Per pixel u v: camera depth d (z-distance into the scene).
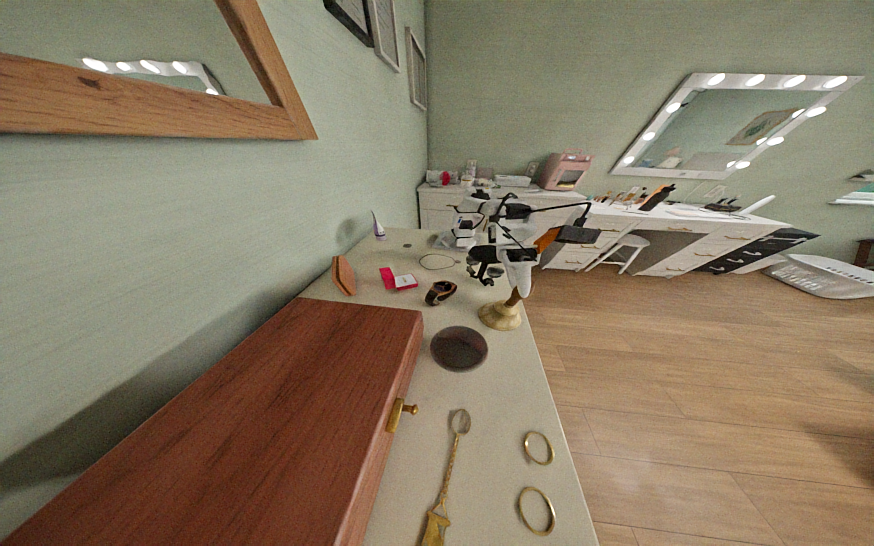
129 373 0.190
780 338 1.165
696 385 0.911
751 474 0.663
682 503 0.603
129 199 0.174
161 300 0.204
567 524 0.161
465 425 0.215
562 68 0.947
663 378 0.934
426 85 1.047
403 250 0.555
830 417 0.818
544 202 1.171
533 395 0.243
